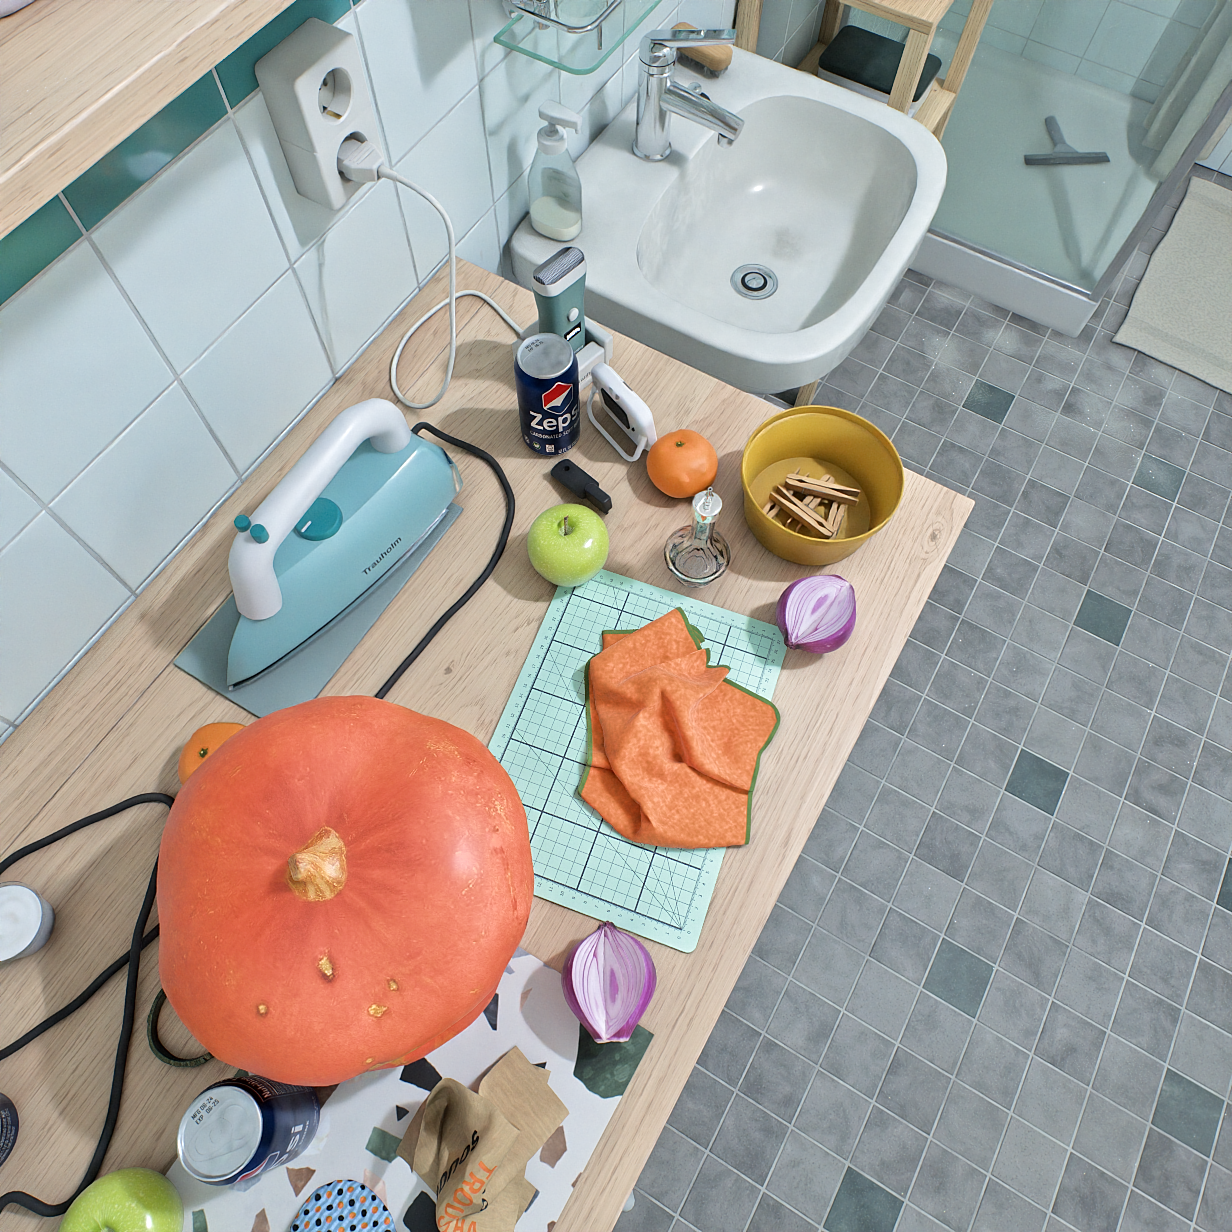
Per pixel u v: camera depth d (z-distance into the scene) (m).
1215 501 1.987
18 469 0.674
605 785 0.774
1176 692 1.794
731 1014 1.532
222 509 0.889
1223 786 1.715
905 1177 1.436
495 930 0.557
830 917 1.601
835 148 1.280
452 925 0.544
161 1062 0.683
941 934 1.594
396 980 0.539
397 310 1.003
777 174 1.335
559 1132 0.666
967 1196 1.426
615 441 0.932
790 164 1.323
